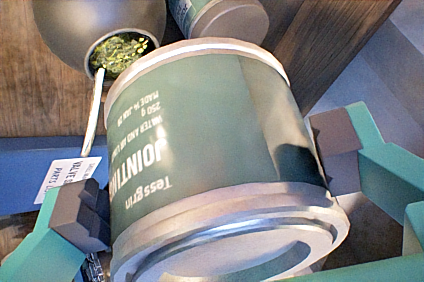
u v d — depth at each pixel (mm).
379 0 351
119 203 103
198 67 111
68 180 496
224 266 125
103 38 230
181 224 85
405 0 360
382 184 86
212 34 308
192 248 89
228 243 91
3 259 653
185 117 101
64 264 110
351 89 470
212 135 97
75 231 107
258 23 323
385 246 417
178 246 90
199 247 89
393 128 431
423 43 353
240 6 296
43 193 496
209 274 130
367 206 428
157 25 257
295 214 90
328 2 401
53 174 468
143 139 104
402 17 365
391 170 79
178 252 90
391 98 426
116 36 235
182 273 122
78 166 478
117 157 111
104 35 229
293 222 93
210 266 122
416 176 76
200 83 107
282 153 98
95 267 759
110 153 119
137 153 103
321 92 442
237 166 92
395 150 83
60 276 109
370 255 437
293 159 99
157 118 105
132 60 259
